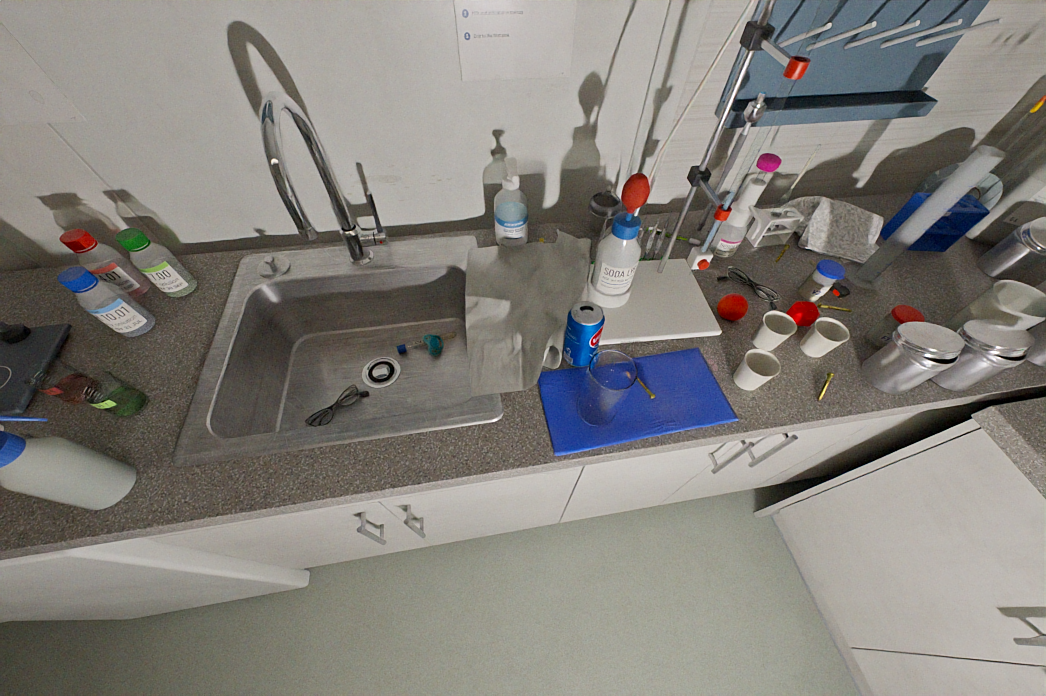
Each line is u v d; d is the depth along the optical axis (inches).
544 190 36.91
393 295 35.81
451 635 48.49
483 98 29.55
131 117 26.85
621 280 28.50
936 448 32.59
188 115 27.30
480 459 24.35
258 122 28.37
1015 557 28.42
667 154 35.98
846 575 43.00
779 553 54.70
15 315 29.86
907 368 25.75
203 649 47.12
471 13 25.21
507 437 25.22
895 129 37.86
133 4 22.46
